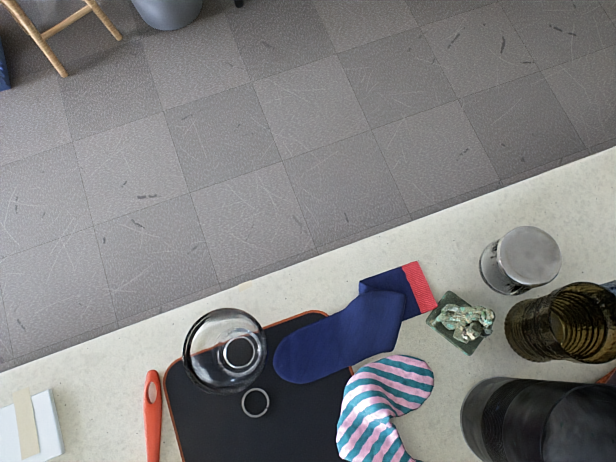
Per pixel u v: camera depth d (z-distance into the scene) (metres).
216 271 1.324
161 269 1.329
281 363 0.531
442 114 1.449
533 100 1.457
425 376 0.524
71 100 1.489
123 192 1.397
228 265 1.328
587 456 0.428
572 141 1.415
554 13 1.547
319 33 1.541
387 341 0.534
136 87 1.497
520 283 0.479
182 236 1.355
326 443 0.509
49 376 0.538
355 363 0.530
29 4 1.595
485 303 0.552
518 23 1.539
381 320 0.539
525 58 1.500
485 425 0.437
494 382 0.487
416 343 0.540
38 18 1.580
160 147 1.436
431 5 1.565
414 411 0.520
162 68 1.515
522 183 0.594
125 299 1.307
